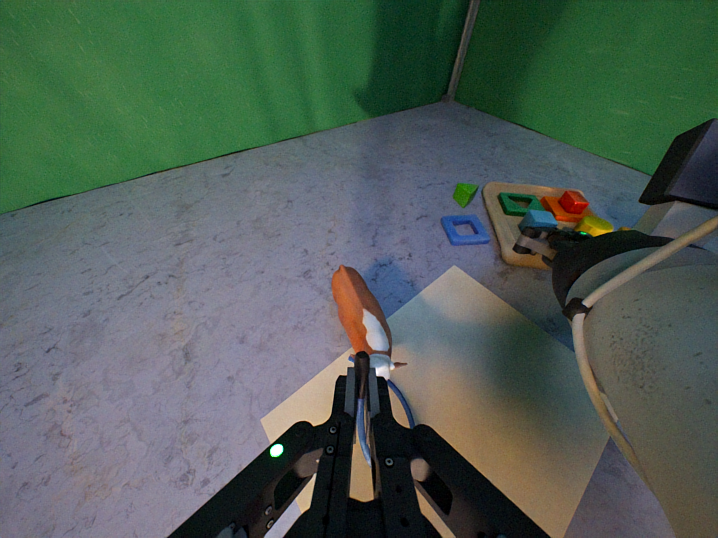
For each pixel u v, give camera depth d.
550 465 0.190
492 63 0.620
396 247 0.347
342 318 0.217
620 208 0.398
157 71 0.401
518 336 0.259
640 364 0.080
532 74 0.557
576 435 0.202
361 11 0.489
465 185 0.394
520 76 0.576
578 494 0.179
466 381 0.231
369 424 0.119
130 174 0.475
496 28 0.581
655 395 0.071
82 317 0.282
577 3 0.452
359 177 0.471
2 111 0.346
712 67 0.361
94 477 0.190
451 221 0.366
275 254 0.342
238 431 0.208
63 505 0.179
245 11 0.406
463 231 0.367
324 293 0.299
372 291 0.299
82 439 0.206
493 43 0.600
